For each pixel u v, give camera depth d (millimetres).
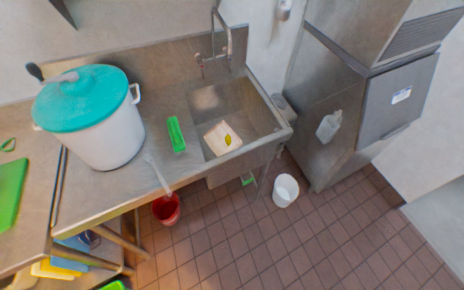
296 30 1334
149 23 893
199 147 872
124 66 936
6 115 856
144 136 882
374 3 846
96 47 860
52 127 564
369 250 1501
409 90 1136
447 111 1218
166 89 1097
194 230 1526
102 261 972
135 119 778
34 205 689
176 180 760
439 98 1239
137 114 807
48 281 1085
